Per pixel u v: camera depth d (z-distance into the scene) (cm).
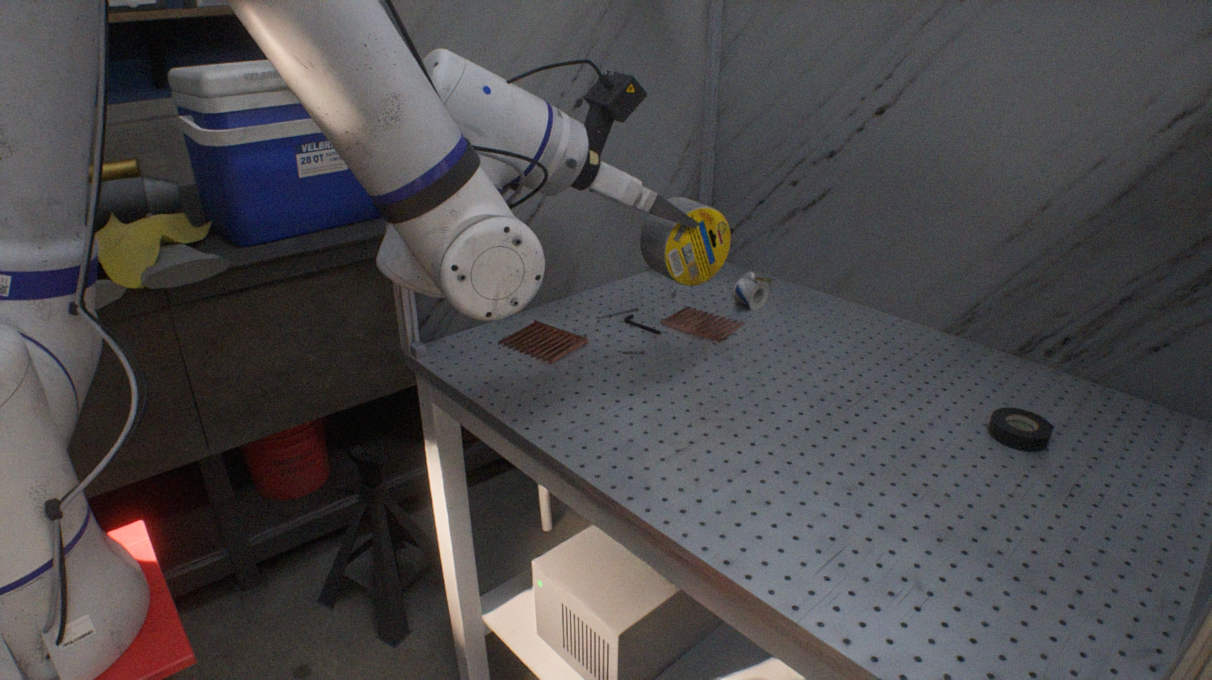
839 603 58.6
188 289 124.1
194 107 128.6
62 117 54.1
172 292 122.4
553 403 89.5
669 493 72.8
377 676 139.6
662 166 128.1
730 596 62.4
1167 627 54.0
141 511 165.6
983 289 102.8
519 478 203.0
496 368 98.1
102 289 108.8
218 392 136.6
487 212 60.1
